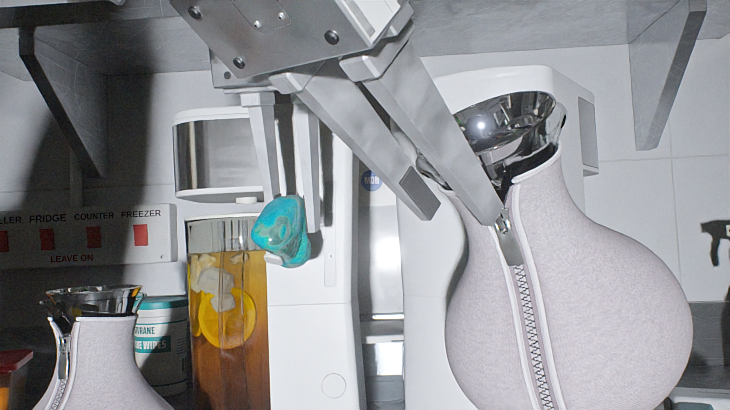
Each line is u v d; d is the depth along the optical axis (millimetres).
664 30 904
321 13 229
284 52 264
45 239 1052
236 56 289
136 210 1050
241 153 651
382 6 231
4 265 1060
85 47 939
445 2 822
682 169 1032
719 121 1032
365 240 1059
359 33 227
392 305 1050
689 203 1028
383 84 260
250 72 294
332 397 636
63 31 867
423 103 277
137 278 1080
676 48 870
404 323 633
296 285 645
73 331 520
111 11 836
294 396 638
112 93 1101
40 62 895
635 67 1020
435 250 590
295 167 649
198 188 653
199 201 755
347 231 646
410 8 243
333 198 647
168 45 947
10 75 1068
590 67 1051
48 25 842
